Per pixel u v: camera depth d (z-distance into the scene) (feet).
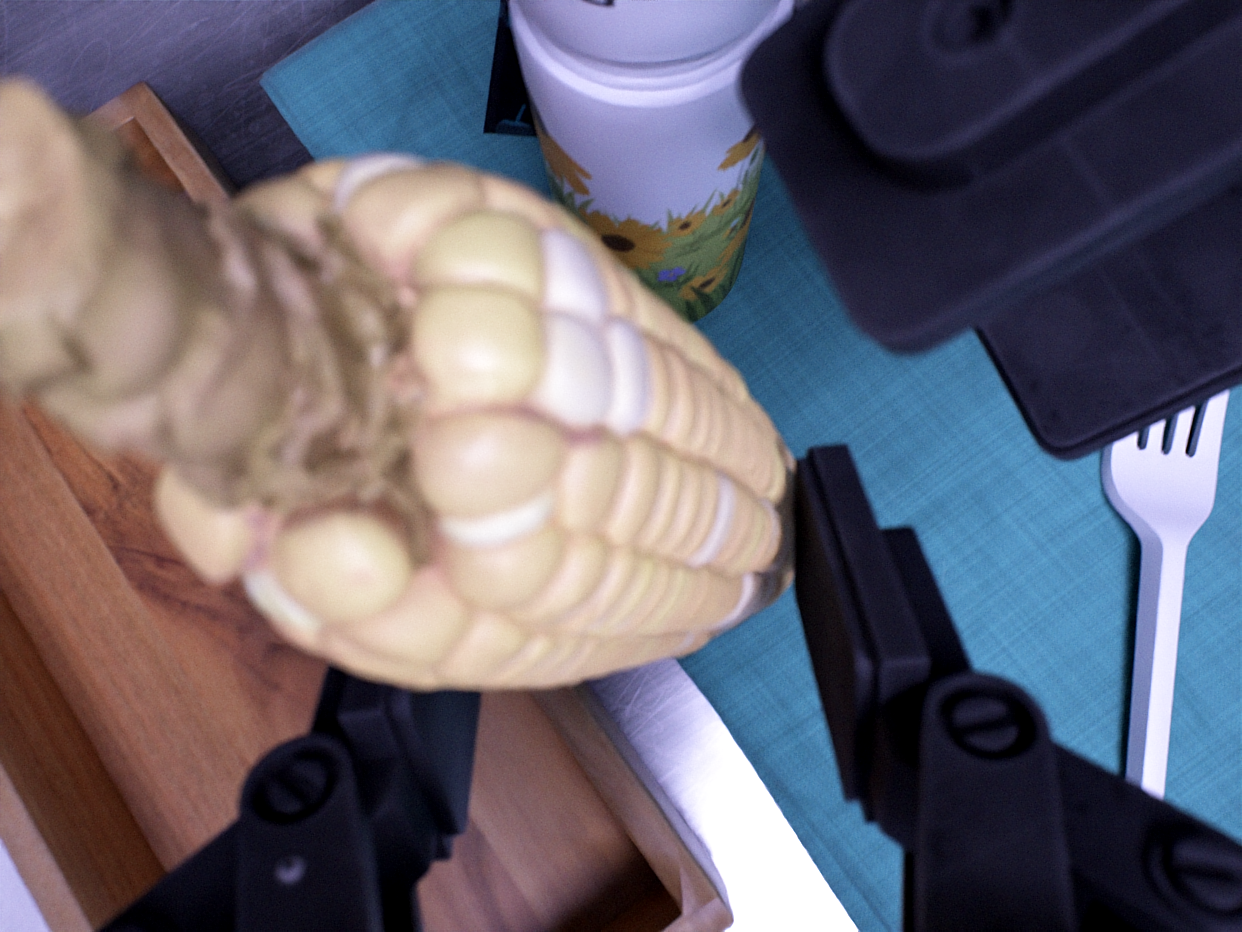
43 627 0.972
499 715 0.933
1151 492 0.954
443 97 1.097
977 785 0.278
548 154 0.748
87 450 1.005
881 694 0.318
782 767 0.939
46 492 0.999
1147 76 0.202
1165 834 0.275
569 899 0.898
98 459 1.003
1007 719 0.300
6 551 0.989
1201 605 0.951
